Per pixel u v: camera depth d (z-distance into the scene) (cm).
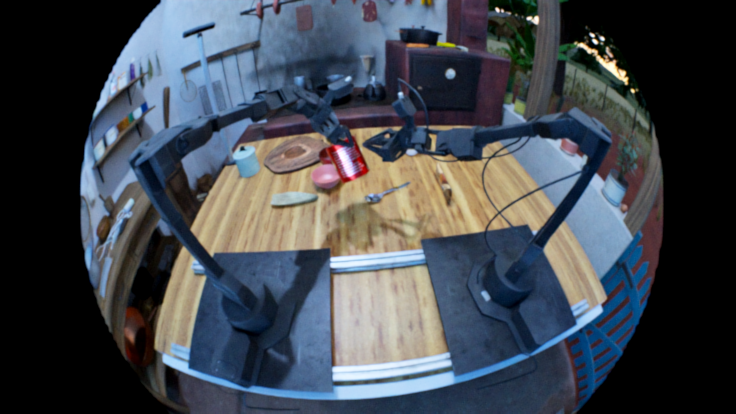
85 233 47.8
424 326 50.7
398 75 148.1
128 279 68.6
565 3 365.3
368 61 173.3
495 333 44.0
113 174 93.4
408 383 40.9
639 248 51.0
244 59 164.6
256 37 153.5
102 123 67.1
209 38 140.3
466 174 93.9
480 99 146.6
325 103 52.1
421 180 91.3
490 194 84.4
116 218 82.7
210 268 33.4
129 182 114.9
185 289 55.6
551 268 54.5
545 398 74.5
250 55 163.5
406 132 53.2
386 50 174.8
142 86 113.2
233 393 88.5
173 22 110.2
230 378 32.3
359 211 79.8
